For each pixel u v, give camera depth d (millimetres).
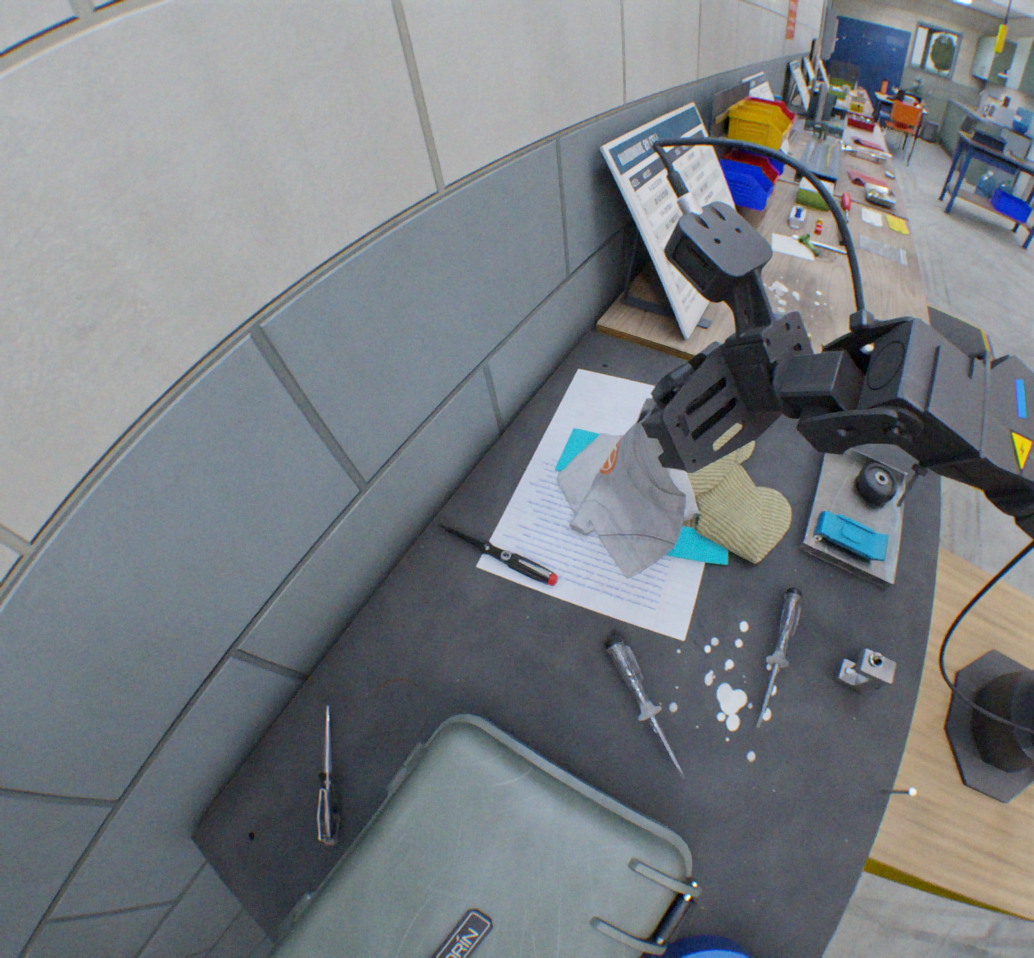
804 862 257
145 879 265
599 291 696
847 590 400
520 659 412
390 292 342
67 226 131
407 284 354
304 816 329
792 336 220
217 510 277
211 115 165
